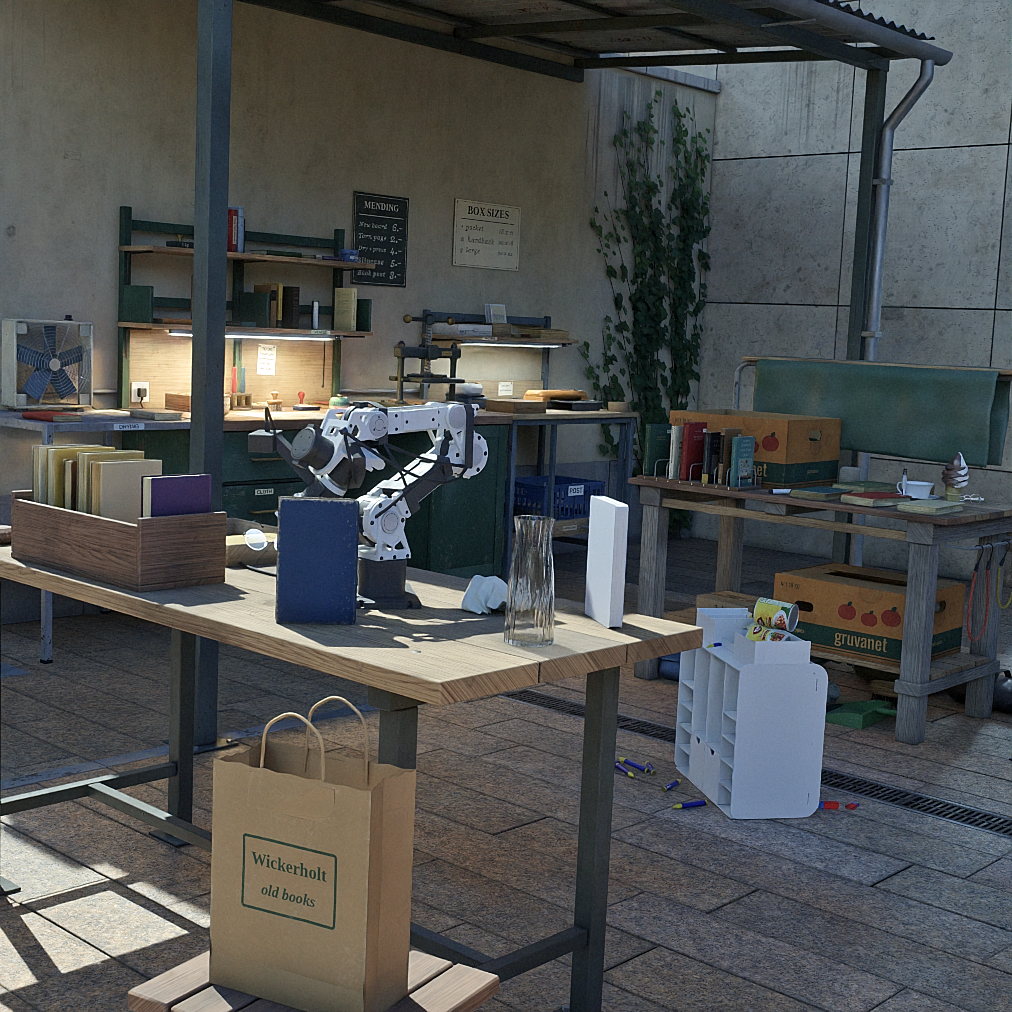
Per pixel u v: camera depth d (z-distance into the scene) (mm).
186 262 6259
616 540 2463
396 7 6820
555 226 7979
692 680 4245
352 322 6652
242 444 5717
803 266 8569
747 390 8881
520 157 7713
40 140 5702
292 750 1793
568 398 7623
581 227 8140
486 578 2604
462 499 6663
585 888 2626
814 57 6931
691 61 7410
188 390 6281
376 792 1653
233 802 1721
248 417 5871
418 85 7125
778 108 8624
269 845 1703
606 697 2576
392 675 2126
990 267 7795
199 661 4229
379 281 7068
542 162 7844
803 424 5142
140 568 2613
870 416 5286
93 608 6090
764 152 8706
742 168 8816
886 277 8211
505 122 7600
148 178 6076
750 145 8770
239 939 1733
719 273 8972
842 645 4879
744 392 8897
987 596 4689
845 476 5300
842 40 6838
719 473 5074
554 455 7190
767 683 3809
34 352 5647
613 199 8318
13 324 5526
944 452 5096
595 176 8179
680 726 4263
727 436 5067
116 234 5995
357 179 6908
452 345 6944
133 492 2801
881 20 6283
